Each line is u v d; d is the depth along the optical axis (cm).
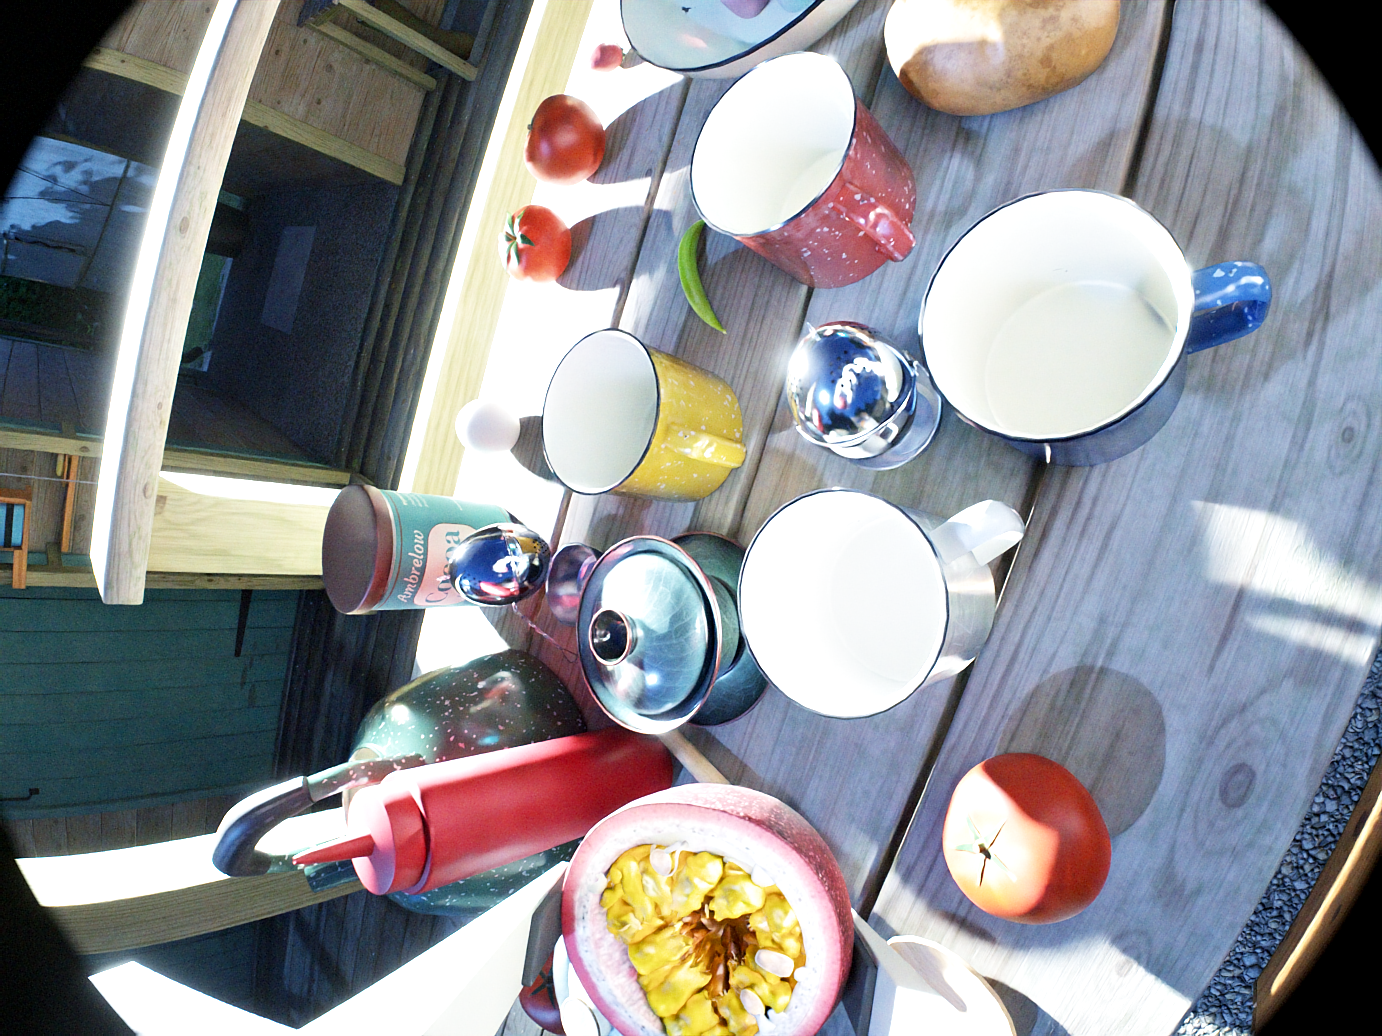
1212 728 23.5
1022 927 27.0
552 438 37.1
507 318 53.7
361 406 232.8
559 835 32.7
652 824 12.2
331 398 250.7
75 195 376.0
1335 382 21.6
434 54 193.0
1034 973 26.4
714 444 31.7
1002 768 24.5
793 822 12.2
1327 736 20.9
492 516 49.7
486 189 70.5
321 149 205.9
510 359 53.0
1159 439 25.5
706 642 31.1
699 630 31.1
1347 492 21.2
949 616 23.3
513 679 43.8
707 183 32.1
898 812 31.1
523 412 51.4
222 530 58.9
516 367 52.4
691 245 40.7
